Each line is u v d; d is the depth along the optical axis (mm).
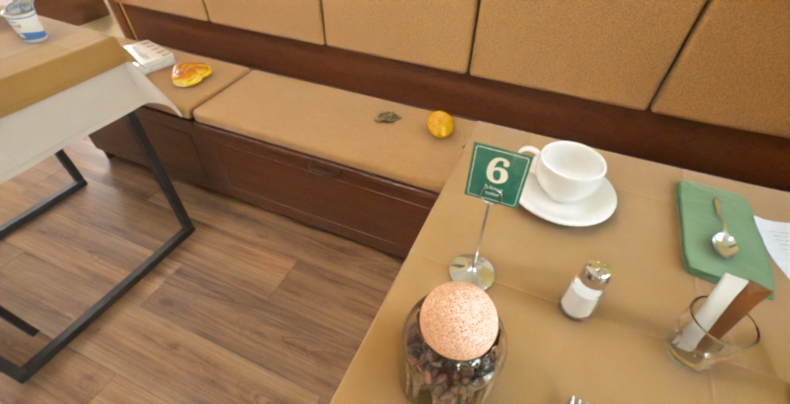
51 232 1567
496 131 750
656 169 673
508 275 518
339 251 1507
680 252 547
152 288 1386
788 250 550
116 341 1249
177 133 1471
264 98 1397
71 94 1005
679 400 410
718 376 428
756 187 642
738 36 928
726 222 571
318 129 1263
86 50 1004
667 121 1145
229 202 1690
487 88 1306
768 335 462
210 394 1137
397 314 478
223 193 1625
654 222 586
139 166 1857
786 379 427
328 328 1284
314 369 1189
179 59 1610
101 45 1030
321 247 1520
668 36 979
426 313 335
